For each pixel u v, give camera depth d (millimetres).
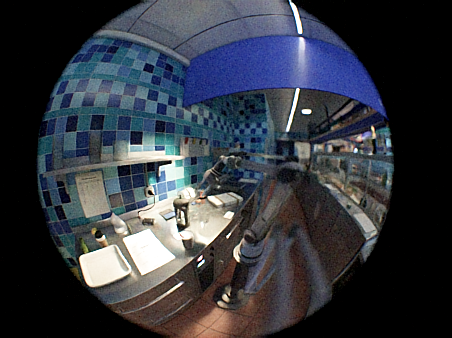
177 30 413
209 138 1468
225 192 1334
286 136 4887
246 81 652
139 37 320
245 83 659
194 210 895
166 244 476
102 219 429
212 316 286
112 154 524
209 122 1435
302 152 7601
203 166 1410
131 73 490
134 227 548
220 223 721
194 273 454
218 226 686
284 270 63
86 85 212
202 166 1392
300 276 556
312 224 1211
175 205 624
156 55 595
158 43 509
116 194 561
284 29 265
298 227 144
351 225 290
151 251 380
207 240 547
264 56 525
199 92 883
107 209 482
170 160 731
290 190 234
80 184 315
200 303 458
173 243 494
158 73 694
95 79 257
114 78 391
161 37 453
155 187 857
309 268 52
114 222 431
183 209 631
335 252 331
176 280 308
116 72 380
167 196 968
